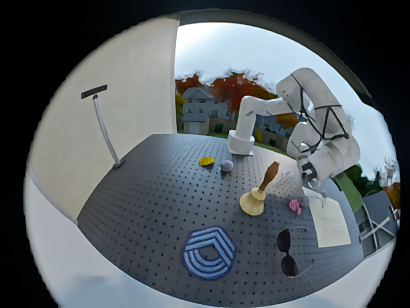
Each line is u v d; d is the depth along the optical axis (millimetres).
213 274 192
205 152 470
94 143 359
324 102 78
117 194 292
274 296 155
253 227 270
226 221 276
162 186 329
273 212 303
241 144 448
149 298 105
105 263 133
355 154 67
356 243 190
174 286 168
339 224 279
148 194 305
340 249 201
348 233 241
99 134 371
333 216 308
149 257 199
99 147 415
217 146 518
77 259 55
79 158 274
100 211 241
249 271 200
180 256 212
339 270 145
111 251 181
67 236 71
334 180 121
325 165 134
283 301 141
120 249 192
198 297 159
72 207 266
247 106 318
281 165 484
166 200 298
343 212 332
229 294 167
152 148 482
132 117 609
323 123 123
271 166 199
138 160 414
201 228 256
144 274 171
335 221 290
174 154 447
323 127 125
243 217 286
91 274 58
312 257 207
